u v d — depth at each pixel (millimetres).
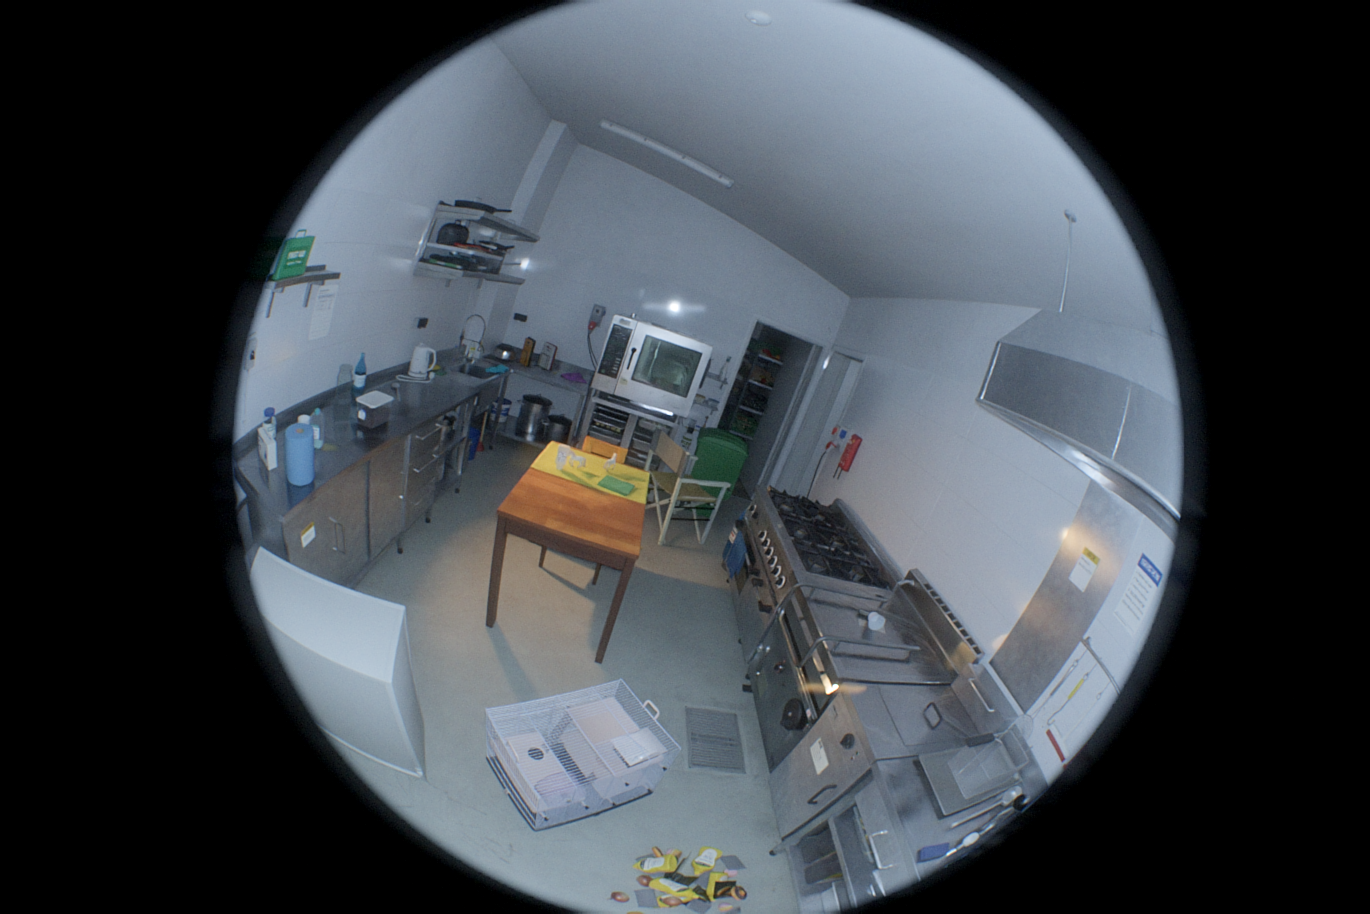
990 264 1853
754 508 3303
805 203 2802
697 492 4021
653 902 860
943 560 2195
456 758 1275
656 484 4403
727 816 1509
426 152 1760
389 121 1112
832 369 4790
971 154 1114
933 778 1014
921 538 2456
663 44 1343
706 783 1689
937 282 2636
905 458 2890
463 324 3698
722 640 2847
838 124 1528
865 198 2161
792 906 920
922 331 3068
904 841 737
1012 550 1710
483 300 3809
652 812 1432
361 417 1789
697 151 2823
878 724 1276
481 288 3769
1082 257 1084
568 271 4381
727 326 4707
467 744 1382
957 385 2503
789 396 5339
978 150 1053
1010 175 1043
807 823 1264
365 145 1063
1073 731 835
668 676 2358
